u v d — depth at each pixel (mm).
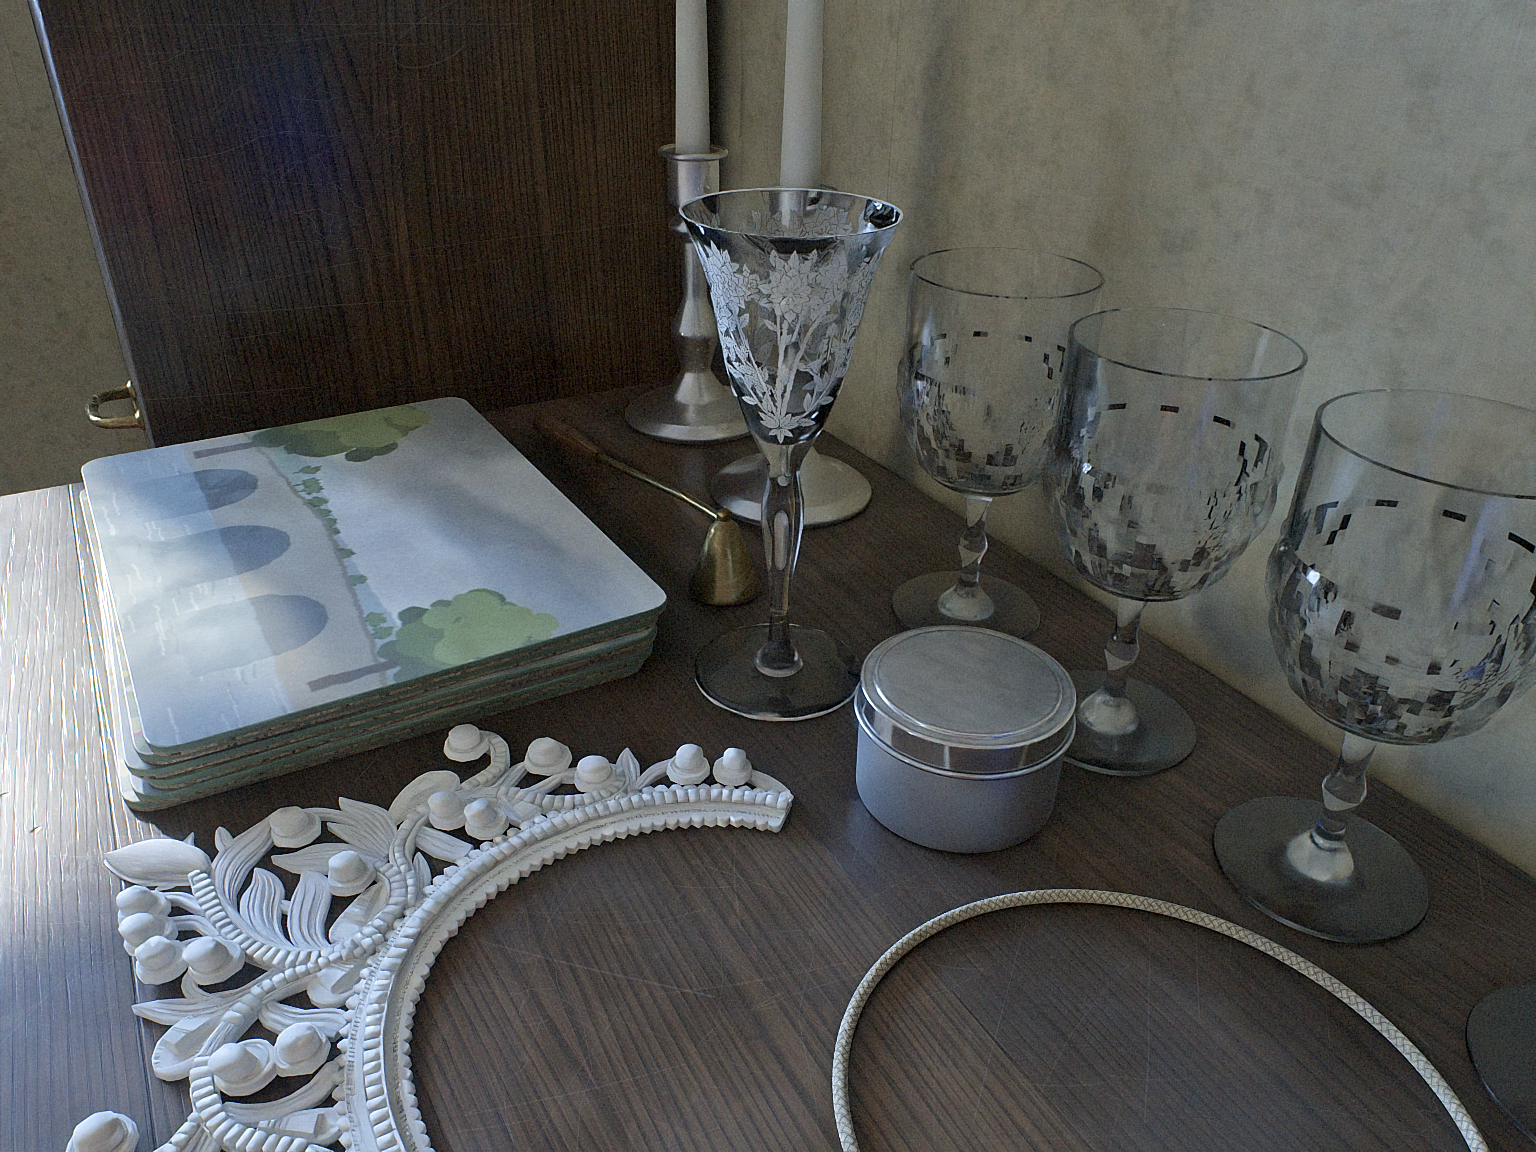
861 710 419
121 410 1941
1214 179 487
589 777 431
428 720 461
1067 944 377
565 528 562
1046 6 544
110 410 1933
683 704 488
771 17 746
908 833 415
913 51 634
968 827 405
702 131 672
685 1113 321
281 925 377
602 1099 324
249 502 579
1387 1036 345
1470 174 398
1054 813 433
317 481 602
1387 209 426
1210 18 470
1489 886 404
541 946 372
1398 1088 333
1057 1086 331
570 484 675
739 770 440
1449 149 402
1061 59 544
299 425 667
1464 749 450
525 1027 345
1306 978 367
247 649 464
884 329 719
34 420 1882
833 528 633
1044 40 550
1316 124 442
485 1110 320
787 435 436
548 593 507
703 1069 333
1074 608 564
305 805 428
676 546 611
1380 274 434
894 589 576
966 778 391
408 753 456
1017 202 592
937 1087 330
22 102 1692
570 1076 330
